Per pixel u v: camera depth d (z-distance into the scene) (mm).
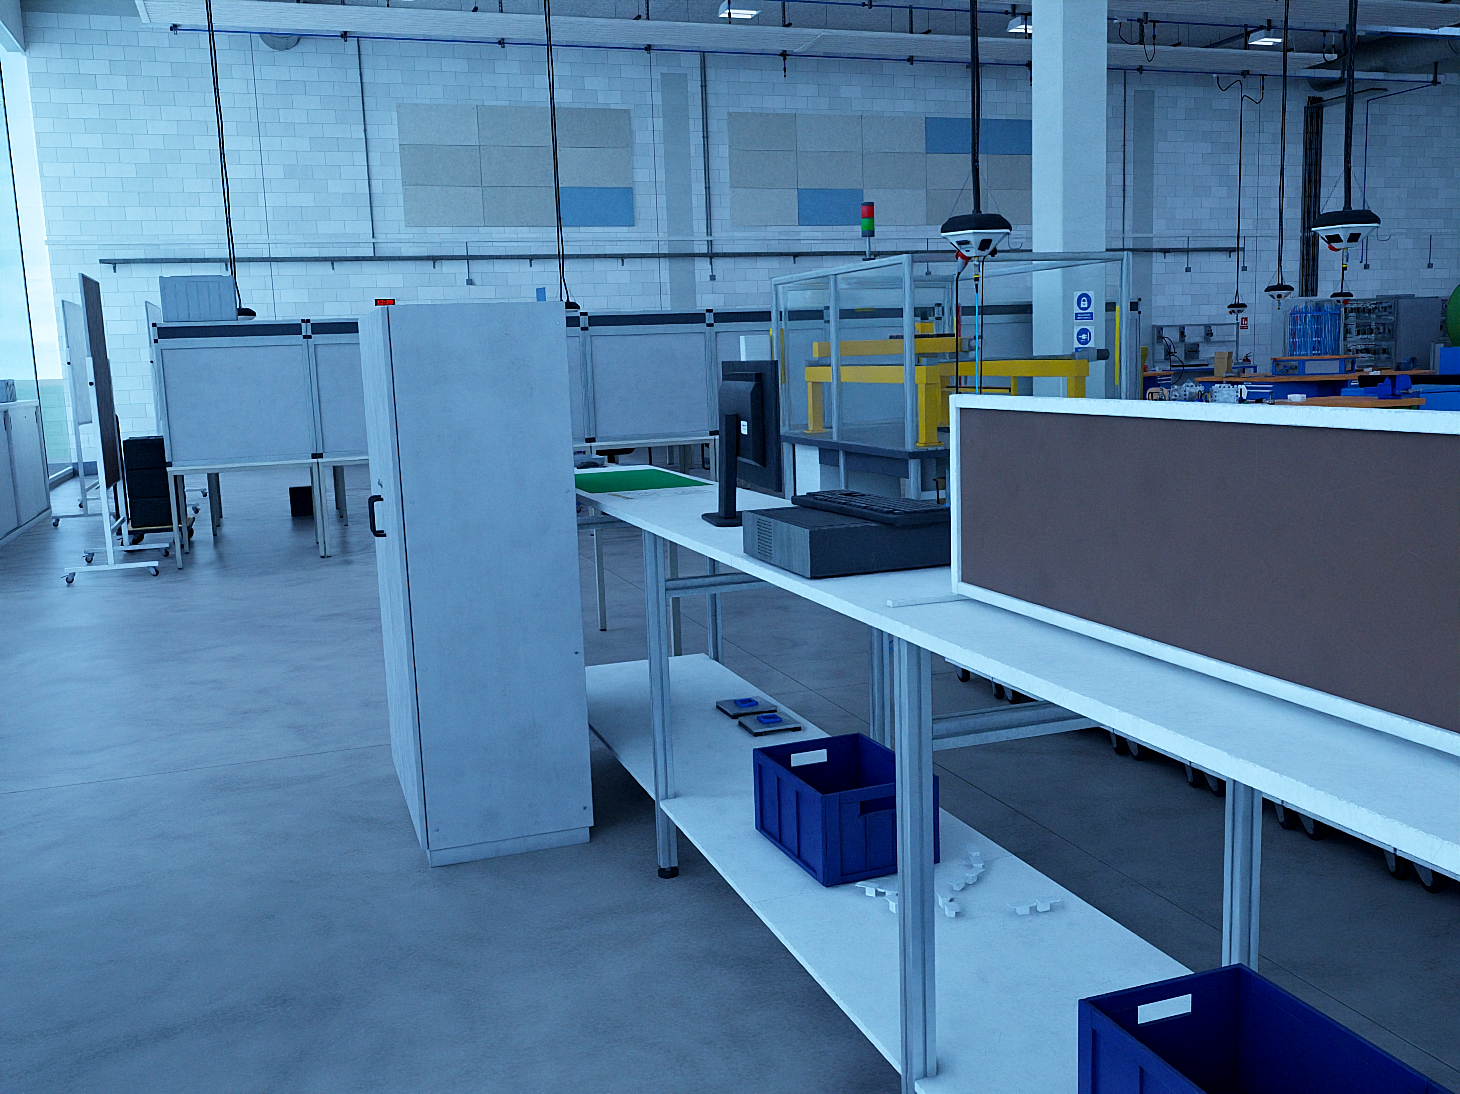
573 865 3708
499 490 3649
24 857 3926
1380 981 2881
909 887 2107
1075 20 10687
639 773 3797
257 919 3422
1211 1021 2042
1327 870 3484
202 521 12589
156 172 18741
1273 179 25145
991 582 2076
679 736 4151
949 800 4125
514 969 3088
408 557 3590
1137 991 1985
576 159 20659
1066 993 2427
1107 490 1764
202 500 14649
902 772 2103
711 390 10736
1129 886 3428
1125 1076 1876
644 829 3970
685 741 4095
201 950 3251
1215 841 3712
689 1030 2780
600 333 10368
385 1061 2701
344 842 3953
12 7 17290
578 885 3566
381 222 19845
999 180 23168
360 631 7091
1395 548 1315
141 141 18625
